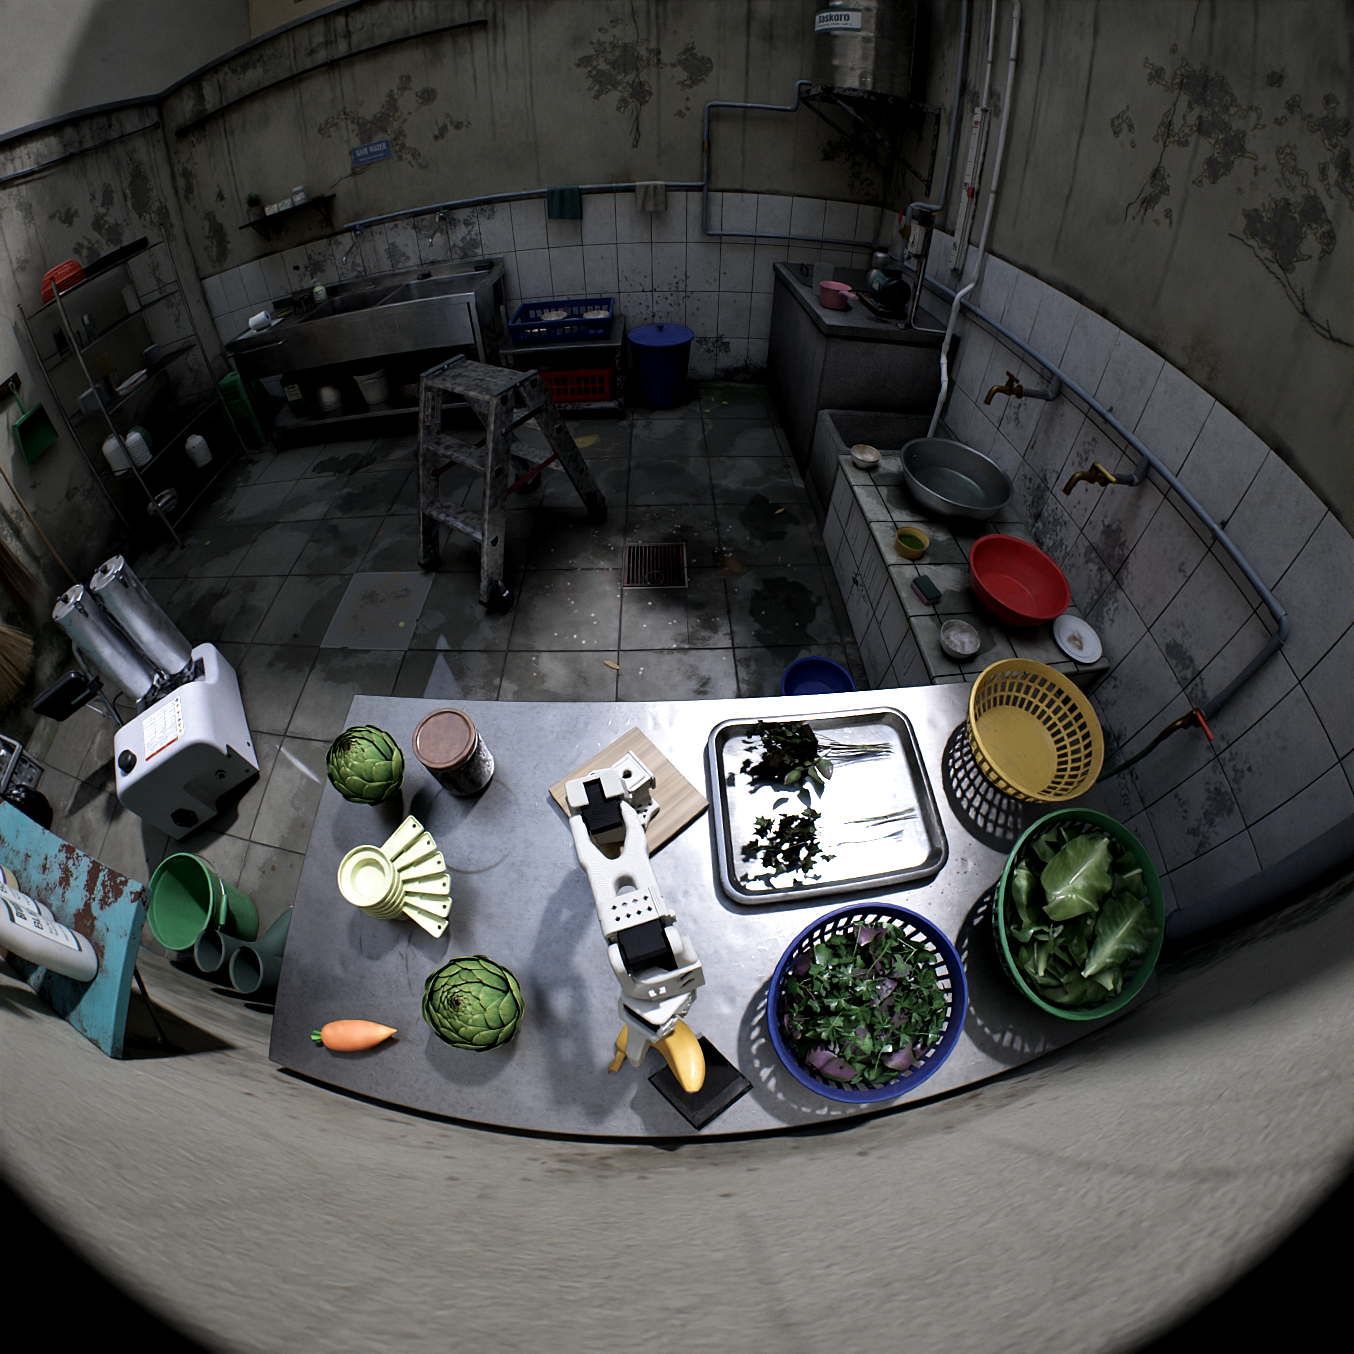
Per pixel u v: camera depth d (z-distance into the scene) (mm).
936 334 1945
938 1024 396
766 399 3125
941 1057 366
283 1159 161
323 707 1585
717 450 2695
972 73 1347
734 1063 436
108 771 1248
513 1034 413
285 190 2137
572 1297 93
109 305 1662
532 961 522
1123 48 635
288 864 1180
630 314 2974
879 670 1600
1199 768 827
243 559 2125
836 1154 301
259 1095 266
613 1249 151
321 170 2109
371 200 2307
